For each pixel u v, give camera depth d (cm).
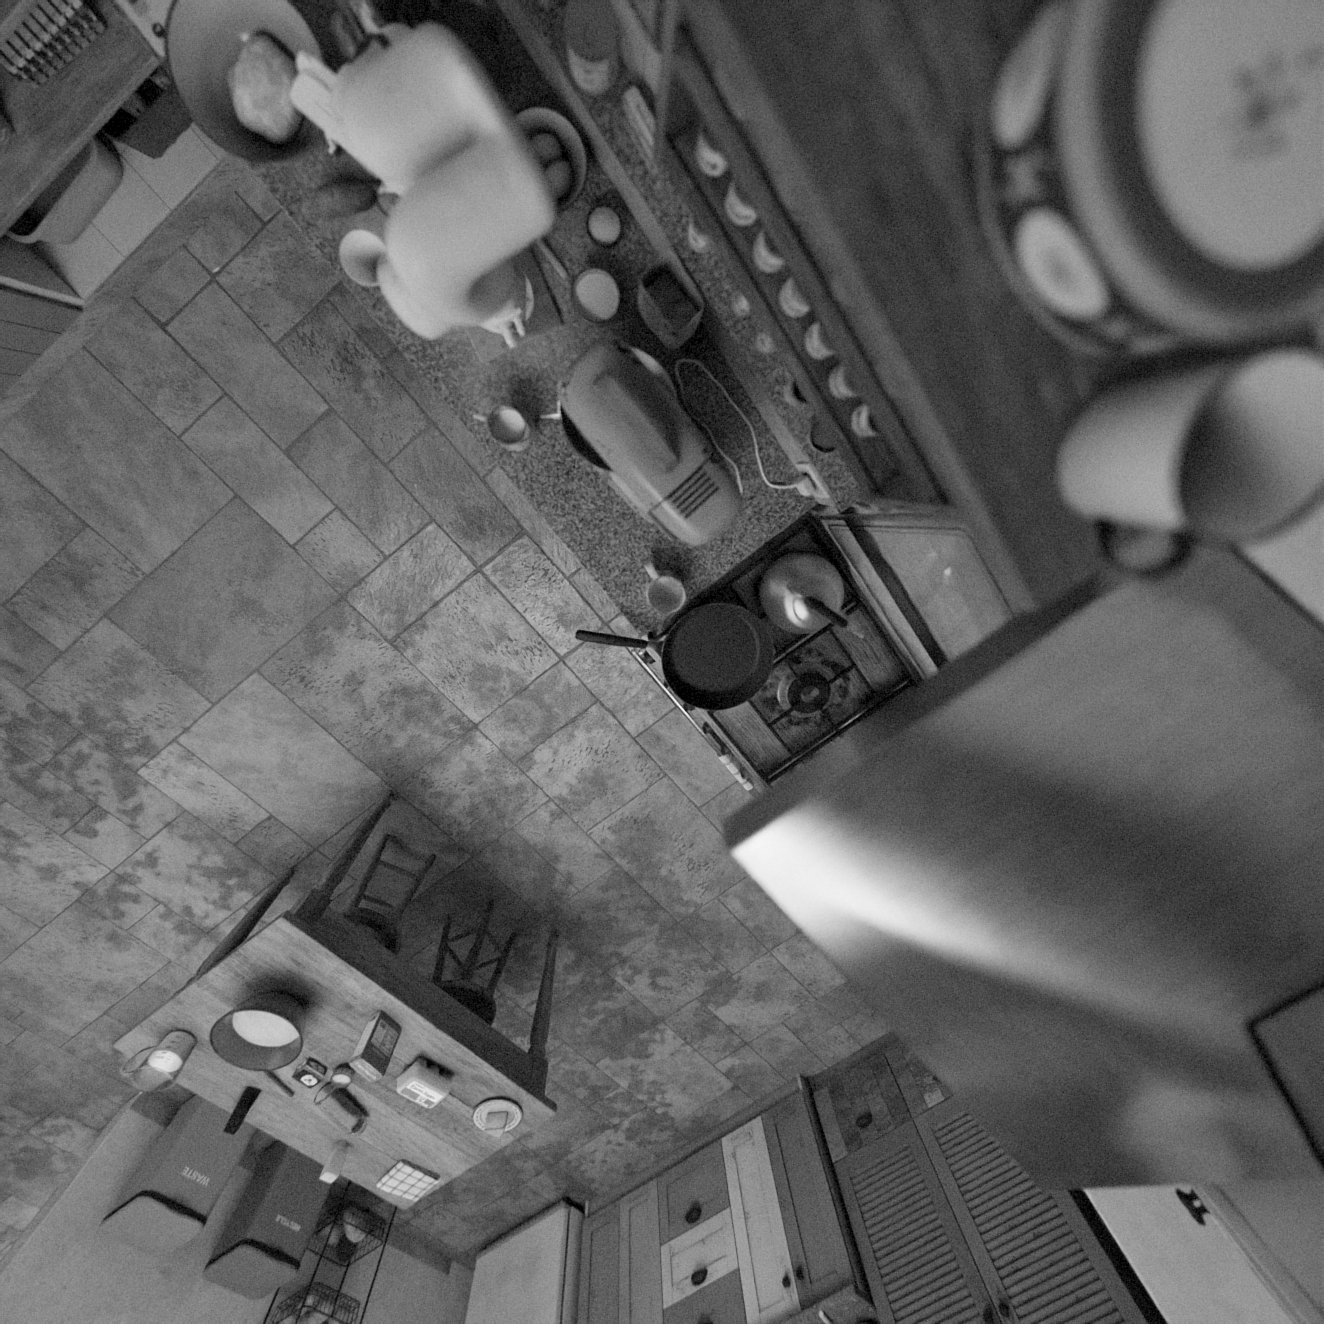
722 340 104.3
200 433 185.8
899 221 28.0
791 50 25.4
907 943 50.9
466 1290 338.8
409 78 49.7
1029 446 32.2
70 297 159.1
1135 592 46.9
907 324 29.5
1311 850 41.2
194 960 253.8
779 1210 268.9
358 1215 290.7
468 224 51.1
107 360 176.9
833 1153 279.7
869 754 50.6
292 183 96.0
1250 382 27.6
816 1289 239.1
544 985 239.1
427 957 265.0
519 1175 322.0
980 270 29.0
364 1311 269.1
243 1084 178.8
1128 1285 199.7
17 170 130.0
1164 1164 58.2
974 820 47.5
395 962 185.5
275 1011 156.5
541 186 51.5
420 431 191.7
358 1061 160.1
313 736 223.9
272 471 191.5
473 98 50.1
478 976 271.5
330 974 167.7
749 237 70.4
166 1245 241.1
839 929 53.9
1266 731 43.0
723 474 86.4
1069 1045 51.2
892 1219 247.4
